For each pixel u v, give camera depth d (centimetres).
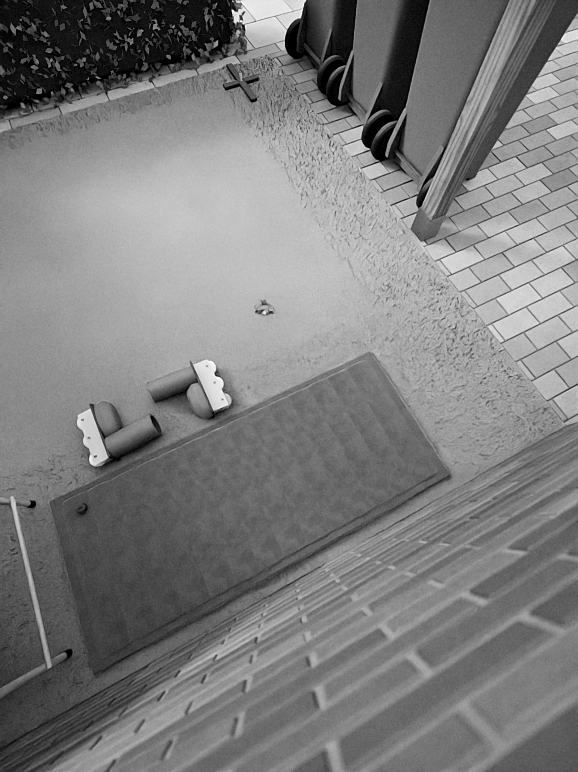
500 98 129.0
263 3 269.9
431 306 175.2
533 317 173.5
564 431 141.1
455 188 163.4
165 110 225.2
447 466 147.6
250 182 203.7
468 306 175.2
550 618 33.4
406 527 117.5
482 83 126.4
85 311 172.4
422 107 172.0
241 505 138.7
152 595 127.6
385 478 143.0
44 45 202.3
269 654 65.2
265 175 205.8
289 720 39.7
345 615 64.4
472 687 30.1
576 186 204.9
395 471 143.8
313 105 228.4
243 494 140.1
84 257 183.9
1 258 183.2
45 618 127.2
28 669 121.4
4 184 201.5
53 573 132.3
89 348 165.4
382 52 179.3
